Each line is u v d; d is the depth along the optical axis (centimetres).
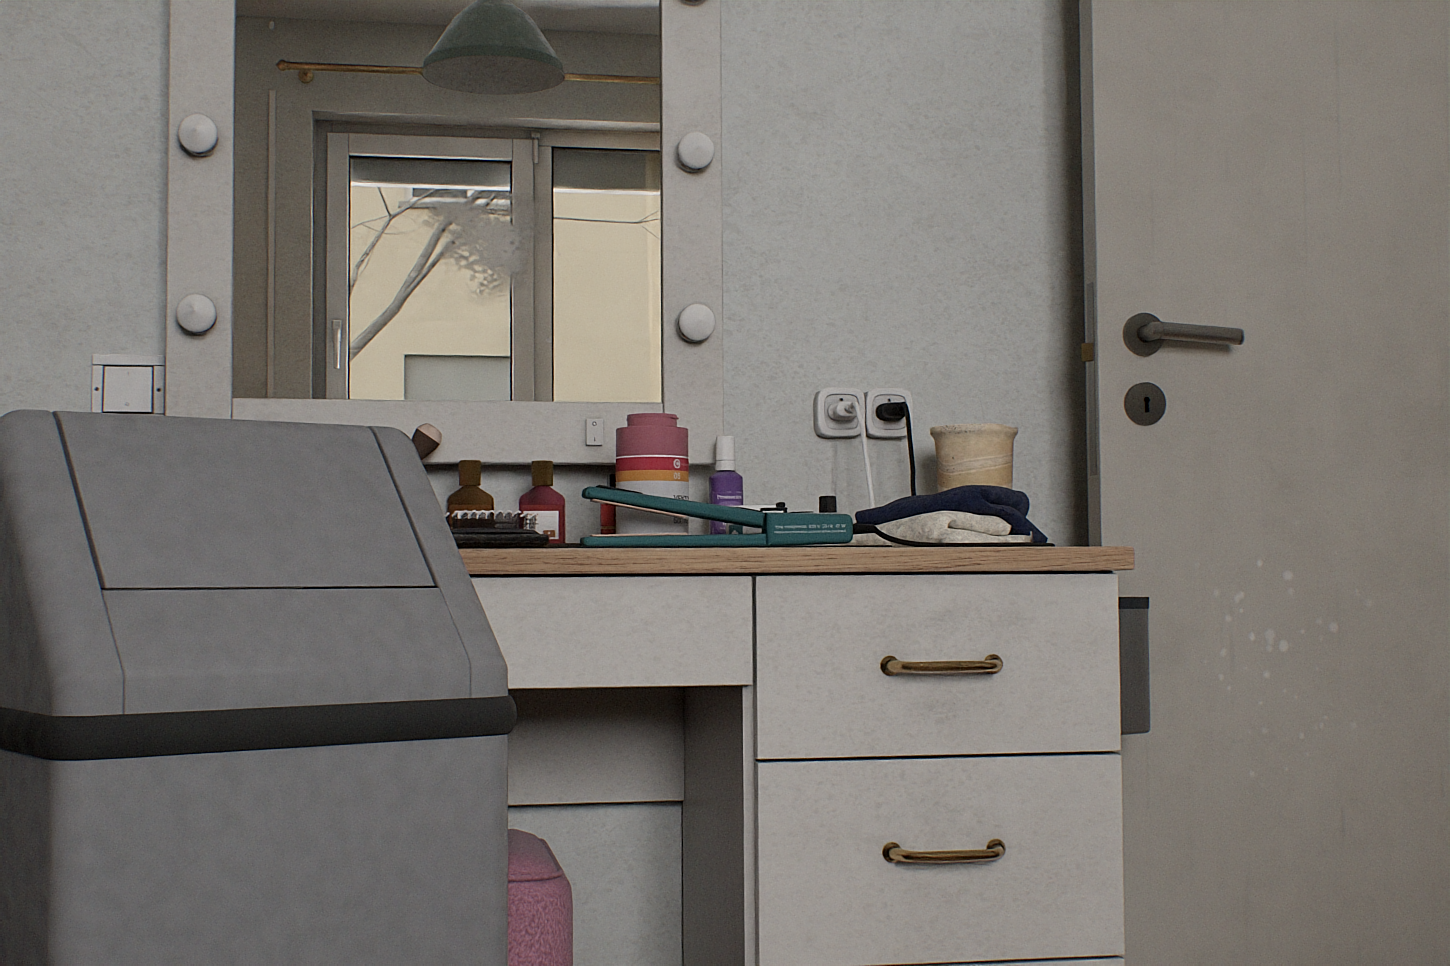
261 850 132.0
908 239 241.2
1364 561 231.1
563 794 225.3
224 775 130.6
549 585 185.1
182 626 132.2
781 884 187.5
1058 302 244.3
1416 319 234.5
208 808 129.8
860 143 240.8
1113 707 194.7
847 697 189.8
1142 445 225.8
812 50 240.4
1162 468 226.2
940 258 241.8
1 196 221.8
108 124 224.4
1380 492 232.1
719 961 203.0
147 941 126.9
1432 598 232.8
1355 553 230.9
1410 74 236.3
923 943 189.7
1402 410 233.4
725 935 199.4
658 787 227.3
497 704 143.1
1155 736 224.0
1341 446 231.3
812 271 238.7
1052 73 245.9
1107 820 193.9
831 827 188.7
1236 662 226.8
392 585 144.7
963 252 242.4
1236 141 230.7
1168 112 229.0
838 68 240.8
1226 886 224.8
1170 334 221.6
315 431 153.5
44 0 223.9
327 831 135.0
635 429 202.2
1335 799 228.5
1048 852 192.6
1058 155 245.4
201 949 129.1
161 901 127.6
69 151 223.5
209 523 140.6
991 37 244.7
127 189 224.4
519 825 228.3
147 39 225.8
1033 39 245.7
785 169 238.8
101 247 223.5
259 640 134.5
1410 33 236.6
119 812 126.2
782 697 188.6
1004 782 192.2
